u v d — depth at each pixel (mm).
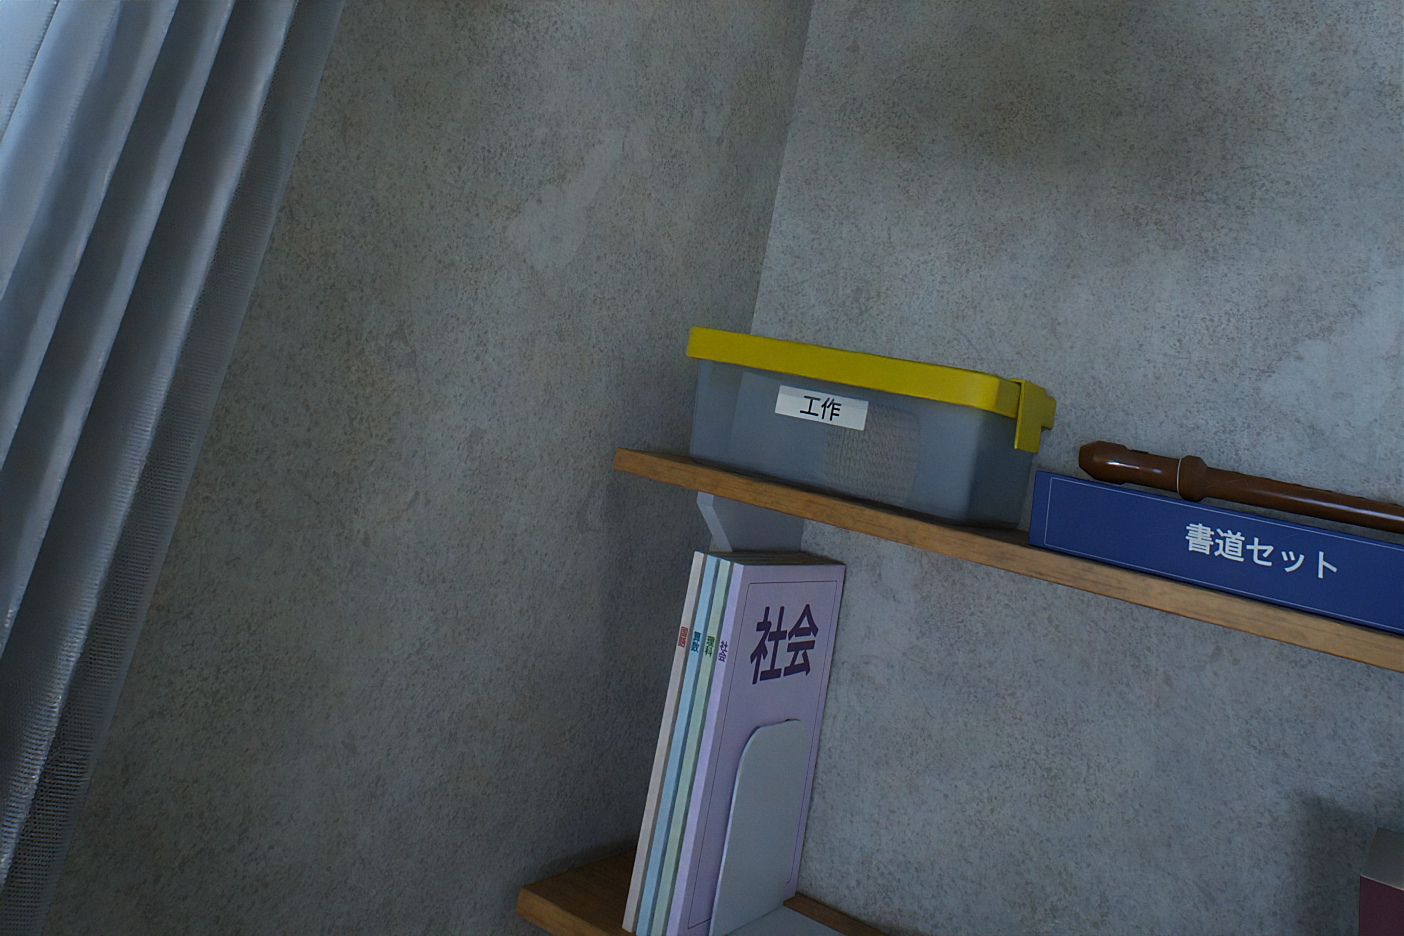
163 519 557
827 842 948
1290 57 988
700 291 1088
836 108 1209
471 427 838
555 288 916
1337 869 776
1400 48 946
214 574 667
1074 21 1105
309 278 722
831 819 953
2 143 500
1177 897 815
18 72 473
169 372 530
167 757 642
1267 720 826
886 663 976
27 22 483
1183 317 956
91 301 511
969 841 895
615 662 978
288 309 709
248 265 590
